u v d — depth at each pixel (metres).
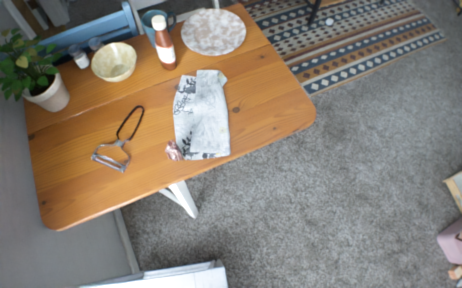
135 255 1.266
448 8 1.967
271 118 0.710
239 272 1.227
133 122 0.714
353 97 1.593
